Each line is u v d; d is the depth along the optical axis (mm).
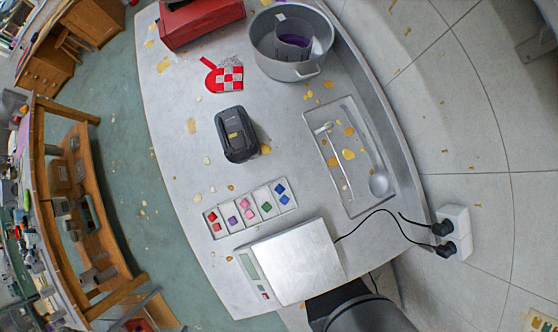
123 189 1376
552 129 80
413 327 419
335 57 544
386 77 430
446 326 421
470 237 301
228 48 545
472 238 301
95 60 1428
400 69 366
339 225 526
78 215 1168
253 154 462
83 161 1190
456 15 162
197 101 537
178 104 539
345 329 510
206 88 528
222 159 533
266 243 456
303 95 538
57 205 1016
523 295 124
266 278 468
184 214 527
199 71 542
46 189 656
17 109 438
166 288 1346
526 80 102
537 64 72
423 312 609
